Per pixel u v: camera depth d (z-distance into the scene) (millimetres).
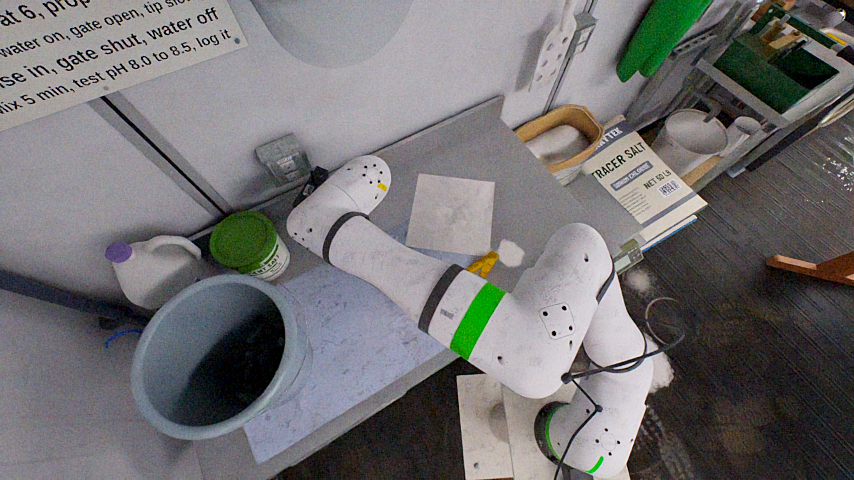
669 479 1488
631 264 1396
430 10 785
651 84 1666
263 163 812
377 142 1042
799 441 1550
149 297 753
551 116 1440
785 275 1890
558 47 1034
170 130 693
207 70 642
